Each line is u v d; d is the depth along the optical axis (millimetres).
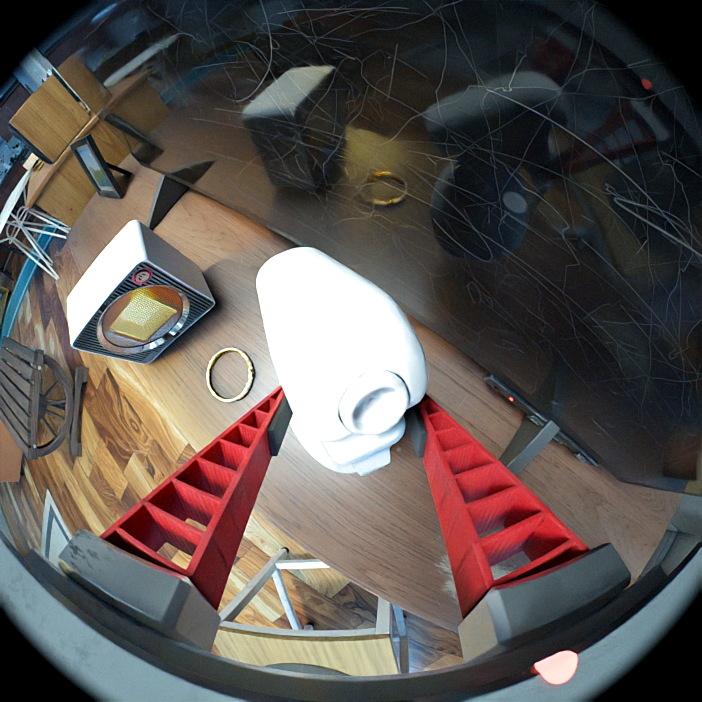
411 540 284
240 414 344
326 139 117
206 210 430
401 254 180
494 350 204
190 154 232
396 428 96
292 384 55
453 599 253
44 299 1365
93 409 1054
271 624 742
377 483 305
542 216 78
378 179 125
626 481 180
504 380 241
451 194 103
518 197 80
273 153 155
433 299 207
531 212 81
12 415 707
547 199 71
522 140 58
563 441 231
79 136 434
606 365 108
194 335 377
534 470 279
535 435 242
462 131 71
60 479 1013
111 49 72
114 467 972
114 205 505
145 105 160
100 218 507
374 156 111
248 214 317
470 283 153
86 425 1044
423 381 60
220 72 93
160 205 424
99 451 1002
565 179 58
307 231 250
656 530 194
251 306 373
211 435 343
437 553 274
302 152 139
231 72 91
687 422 66
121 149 619
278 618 749
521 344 166
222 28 59
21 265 1709
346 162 127
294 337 55
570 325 113
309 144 128
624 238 55
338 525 299
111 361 1087
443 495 59
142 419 997
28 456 638
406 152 97
